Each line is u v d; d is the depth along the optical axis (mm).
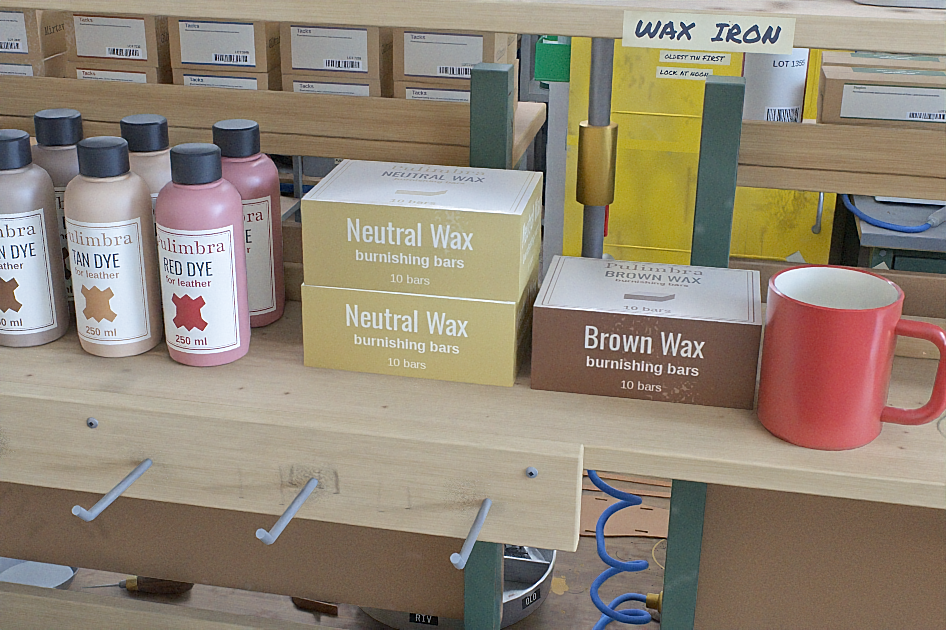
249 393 853
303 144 1064
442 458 795
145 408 827
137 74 1094
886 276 1005
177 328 878
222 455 827
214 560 1245
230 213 856
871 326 756
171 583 1427
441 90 1047
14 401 845
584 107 2800
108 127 1094
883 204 2762
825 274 824
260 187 916
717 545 1126
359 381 873
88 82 1083
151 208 888
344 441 804
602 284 881
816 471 768
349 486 816
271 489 829
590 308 839
